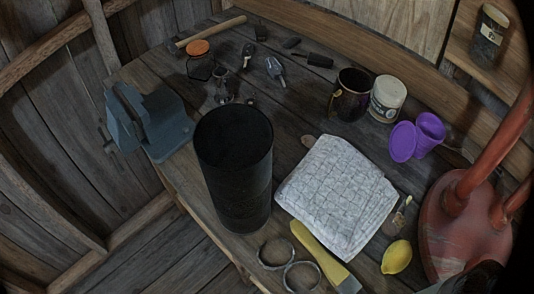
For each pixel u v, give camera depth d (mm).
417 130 465
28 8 507
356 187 441
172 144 551
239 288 1108
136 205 1317
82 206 1020
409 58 578
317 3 725
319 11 731
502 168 438
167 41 812
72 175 914
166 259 1208
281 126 587
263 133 363
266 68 725
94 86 839
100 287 1070
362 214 405
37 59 551
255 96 645
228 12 979
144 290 1088
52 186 846
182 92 681
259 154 409
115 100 488
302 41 812
